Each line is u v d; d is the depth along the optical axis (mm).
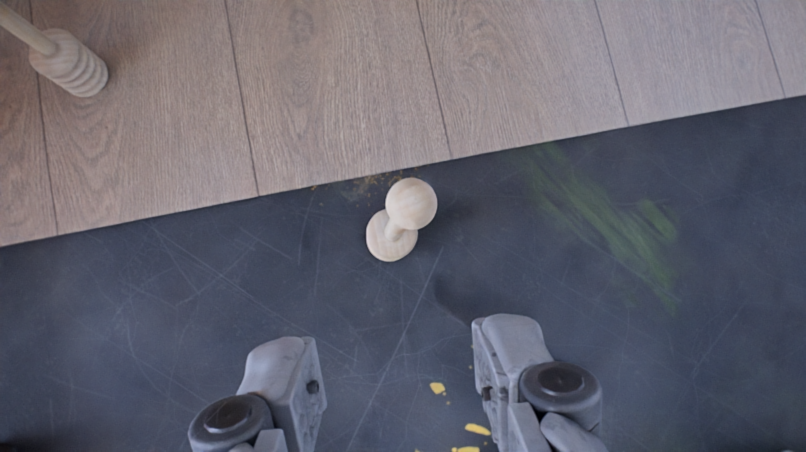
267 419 78
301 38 227
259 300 214
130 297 210
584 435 70
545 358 87
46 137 212
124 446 203
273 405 83
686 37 242
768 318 231
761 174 240
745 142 241
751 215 237
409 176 226
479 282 223
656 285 229
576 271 227
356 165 222
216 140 218
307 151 221
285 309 215
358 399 213
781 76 244
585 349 223
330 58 226
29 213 208
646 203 233
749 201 237
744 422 225
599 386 76
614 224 231
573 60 236
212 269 214
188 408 207
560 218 229
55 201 210
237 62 223
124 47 220
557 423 70
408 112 226
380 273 220
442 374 217
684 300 229
